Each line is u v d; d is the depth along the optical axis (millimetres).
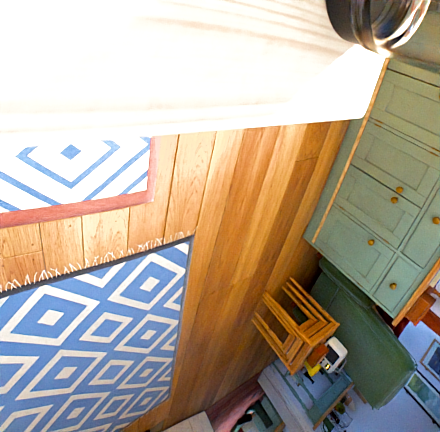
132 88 93
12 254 890
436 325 1676
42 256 960
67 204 928
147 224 1178
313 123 1517
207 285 1652
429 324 1709
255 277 1953
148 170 1058
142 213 1137
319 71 141
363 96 176
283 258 2063
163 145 1056
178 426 2565
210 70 106
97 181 959
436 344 4120
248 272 1858
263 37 113
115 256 1155
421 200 1394
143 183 1070
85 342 1280
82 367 1353
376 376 1814
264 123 135
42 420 1360
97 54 82
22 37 69
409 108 1436
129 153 984
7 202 808
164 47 93
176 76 100
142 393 1862
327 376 3405
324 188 1904
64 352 1228
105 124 93
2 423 1200
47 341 1138
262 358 3140
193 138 1118
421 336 4217
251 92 122
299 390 3269
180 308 1600
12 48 69
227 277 1736
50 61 76
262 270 1961
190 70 102
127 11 81
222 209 1405
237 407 3735
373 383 1833
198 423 2705
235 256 1672
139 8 83
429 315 1709
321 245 1935
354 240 1735
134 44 87
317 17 125
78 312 1167
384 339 1806
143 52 90
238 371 2874
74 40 77
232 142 1244
